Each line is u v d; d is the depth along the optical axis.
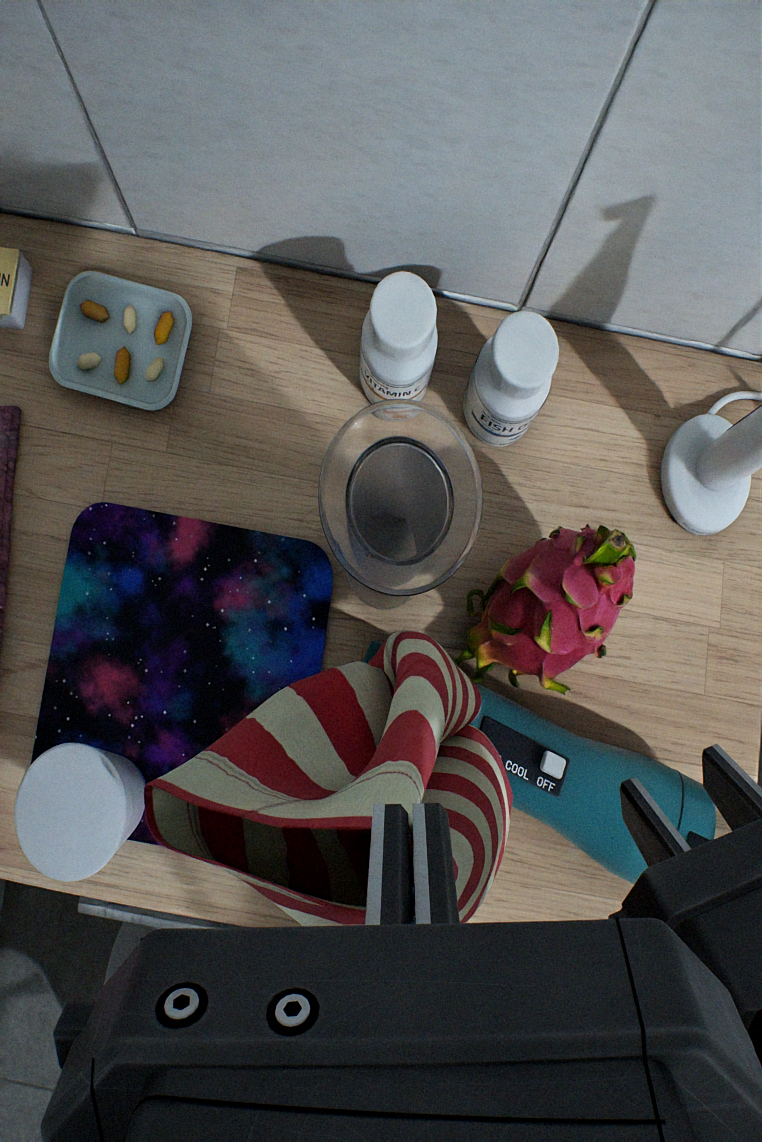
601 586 0.487
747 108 0.384
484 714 0.511
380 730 0.397
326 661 0.562
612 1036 0.117
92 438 0.573
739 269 0.511
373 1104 0.111
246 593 0.561
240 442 0.579
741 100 0.380
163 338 0.572
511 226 0.513
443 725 0.289
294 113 0.447
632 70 0.377
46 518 0.564
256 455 0.579
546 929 0.136
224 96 0.443
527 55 0.381
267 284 0.596
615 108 0.402
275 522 0.573
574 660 0.516
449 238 0.537
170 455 0.575
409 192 0.498
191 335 0.588
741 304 0.549
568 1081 0.113
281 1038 0.118
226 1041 0.118
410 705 0.282
